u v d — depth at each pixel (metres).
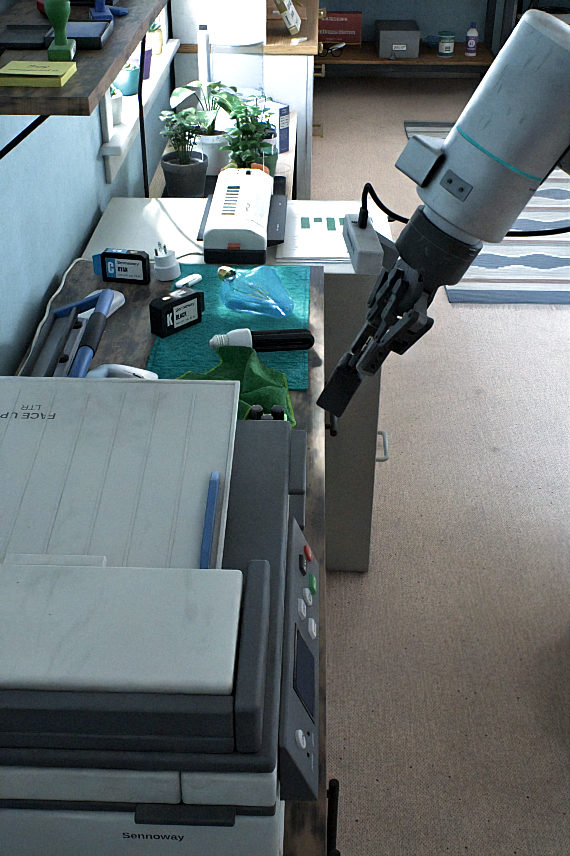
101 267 1.781
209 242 1.875
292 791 0.753
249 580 0.774
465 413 2.834
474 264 3.691
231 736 0.682
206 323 1.649
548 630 2.113
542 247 3.828
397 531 2.389
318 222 2.073
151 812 0.710
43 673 0.689
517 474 2.587
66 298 1.735
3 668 0.693
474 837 1.699
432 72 5.991
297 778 0.745
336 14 5.572
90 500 0.874
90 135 2.089
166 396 0.981
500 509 2.463
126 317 1.675
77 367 1.369
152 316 1.599
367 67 5.473
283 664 0.795
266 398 1.371
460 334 3.237
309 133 3.263
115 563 0.820
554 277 3.598
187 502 0.872
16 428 0.945
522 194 0.938
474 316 3.346
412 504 2.478
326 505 2.166
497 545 2.347
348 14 5.566
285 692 0.771
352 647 2.070
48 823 0.731
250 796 0.708
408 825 1.718
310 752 0.776
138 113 2.400
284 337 1.548
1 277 1.508
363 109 5.429
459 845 1.687
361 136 5.020
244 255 1.887
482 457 2.651
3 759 0.695
